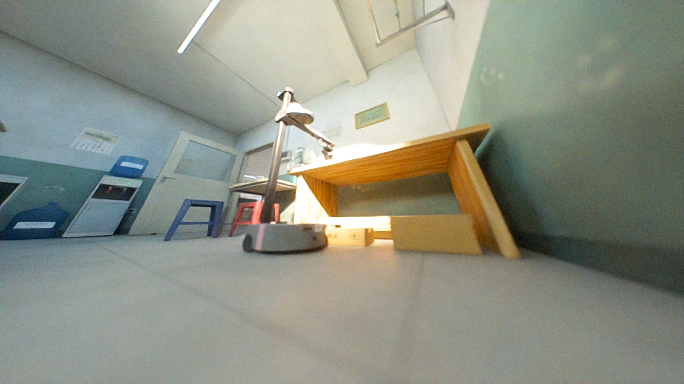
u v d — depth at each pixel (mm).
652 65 230
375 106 1892
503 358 146
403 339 171
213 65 2140
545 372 132
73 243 1123
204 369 139
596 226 368
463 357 148
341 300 258
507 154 643
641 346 158
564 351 153
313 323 200
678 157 228
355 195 1611
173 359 149
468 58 754
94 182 2016
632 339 167
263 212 750
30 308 245
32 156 1726
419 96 1658
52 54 1969
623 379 126
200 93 2597
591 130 327
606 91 288
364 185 1601
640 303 237
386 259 532
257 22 1688
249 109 2977
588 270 392
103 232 1797
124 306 248
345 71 2040
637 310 219
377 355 151
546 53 378
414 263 477
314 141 2269
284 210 2059
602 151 318
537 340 167
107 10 1578
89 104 2119
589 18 284
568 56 333
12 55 1757
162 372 136
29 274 417
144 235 1852
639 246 294
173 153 2323
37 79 1849
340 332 183
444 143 778
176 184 2272
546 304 238
